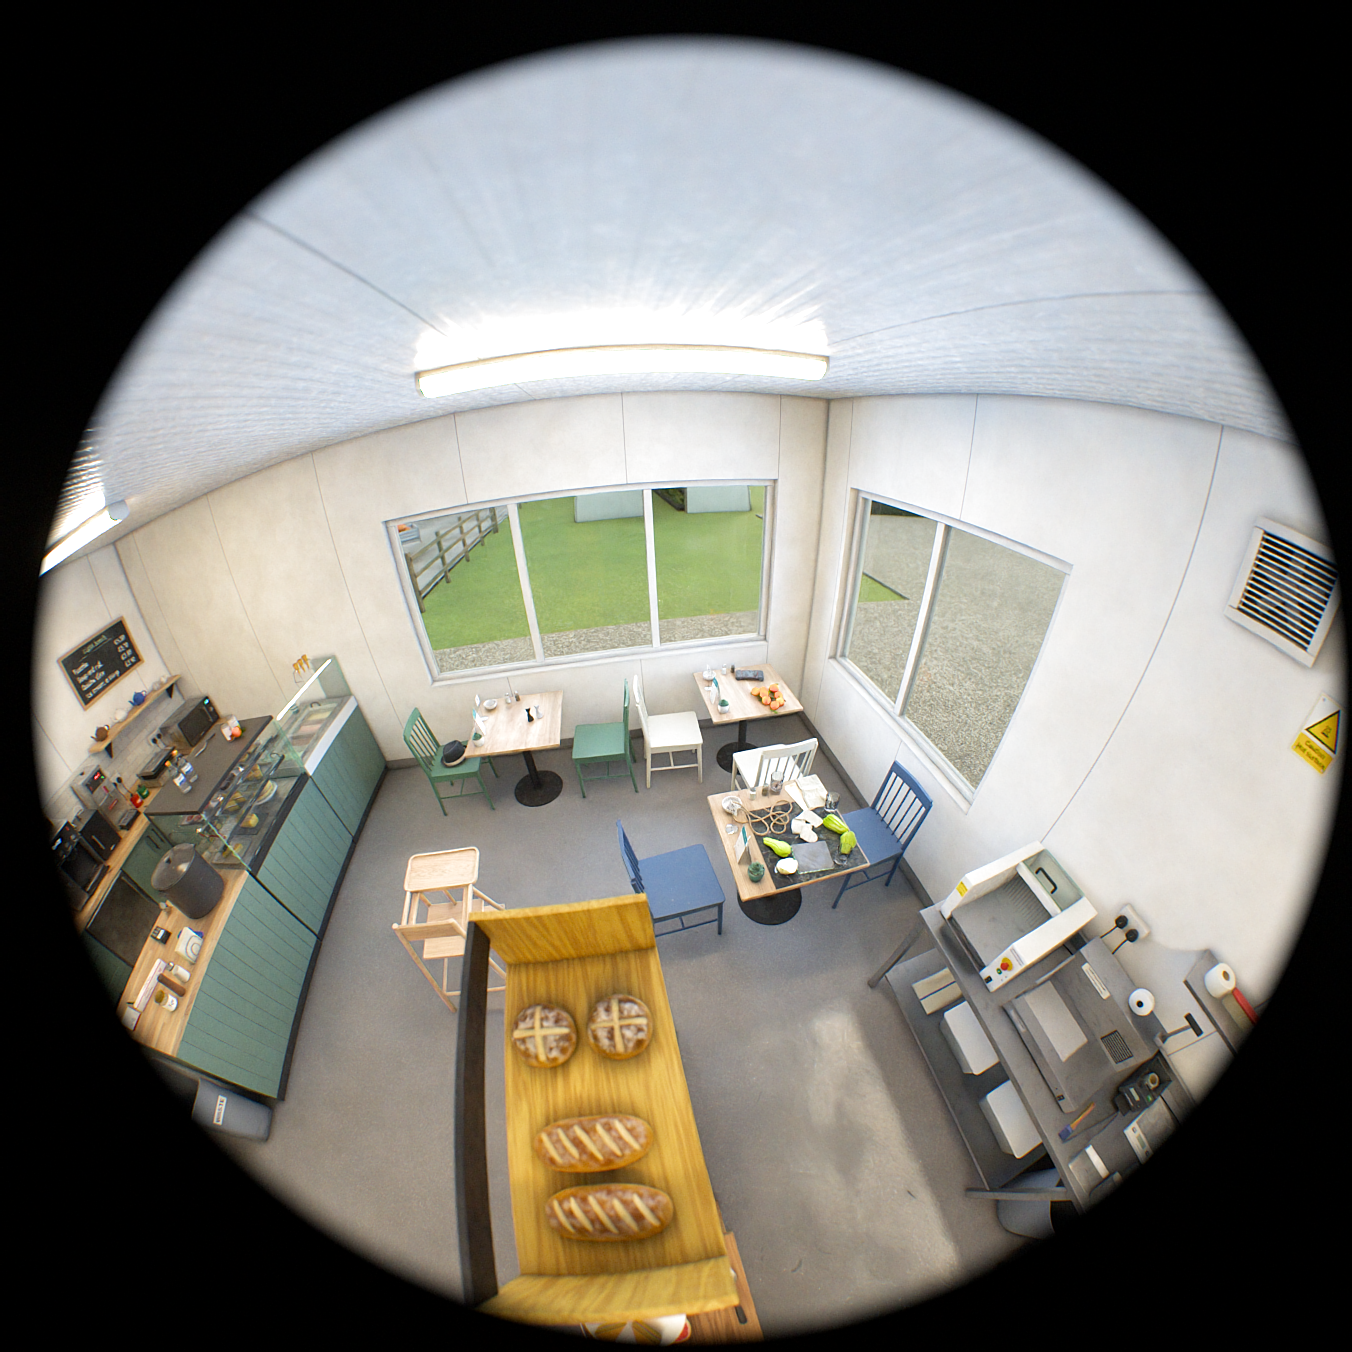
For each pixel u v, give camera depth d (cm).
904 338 89.7
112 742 165.6
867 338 96.6
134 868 143.0
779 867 194.8
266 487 206.0
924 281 50.5
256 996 130.7
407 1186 97.6
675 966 221.9
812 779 251.0
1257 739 60.1
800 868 198.5
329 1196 77.4
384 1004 181.6
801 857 204.1
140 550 179.4
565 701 365.7
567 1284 32.9
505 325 79.0
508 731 296.0
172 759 212.7
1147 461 83.3
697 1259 42.7
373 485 234.3
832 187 28.4
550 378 165.0
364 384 97.6
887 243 40.0
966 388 141.9
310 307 38.0
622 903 97.5
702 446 275.8
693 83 13.7
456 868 192.3
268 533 223.4
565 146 21.0
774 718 425.6
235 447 107.0
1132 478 91.1
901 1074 155.8
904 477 216.1
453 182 22.6
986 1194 81.9
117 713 168.5
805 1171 120.9
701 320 91.6
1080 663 129.6
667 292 69.6
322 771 254.0
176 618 221.7
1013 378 102.9
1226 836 68.4
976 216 26.7
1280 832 49.4
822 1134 136.0
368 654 298.3
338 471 220.7
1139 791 104.6
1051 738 147.3
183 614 223.1
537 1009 90.0
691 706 397.8
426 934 156.3
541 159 22.5
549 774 360.6
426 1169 108.3
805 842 212.2
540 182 26.6
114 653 172.1
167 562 196.6
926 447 191.8
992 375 107.4
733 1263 55.2
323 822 243.1
